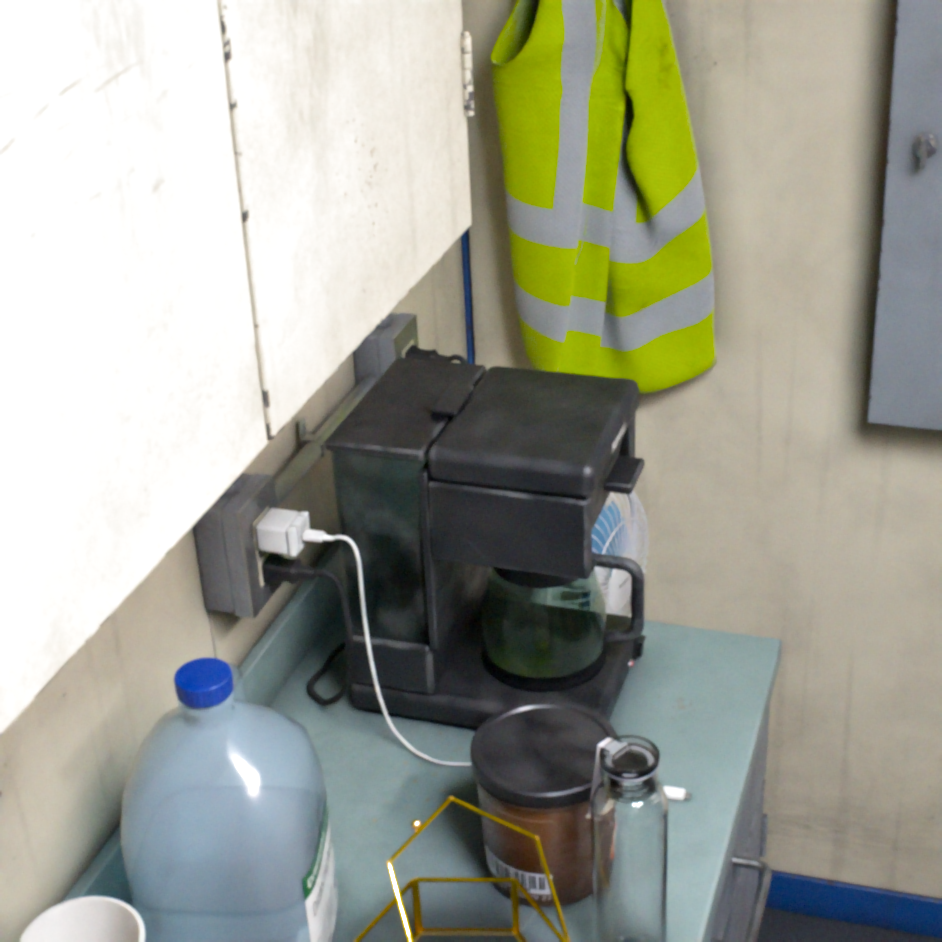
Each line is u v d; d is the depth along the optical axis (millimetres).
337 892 1341
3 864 1226
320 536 1480
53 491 685
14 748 1226
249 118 828
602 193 1984
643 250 2015
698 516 2256
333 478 1811
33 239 649
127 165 715
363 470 1901
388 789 1522
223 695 1183
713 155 2003
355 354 1823
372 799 1510
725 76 1951
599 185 1983
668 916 1352
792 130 1955
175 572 1460
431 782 1529
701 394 2166
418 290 2019
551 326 2040
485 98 2066
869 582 2216
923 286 1899
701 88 1968
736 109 1966
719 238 2053
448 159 1144
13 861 1239
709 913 1357
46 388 671
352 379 1835
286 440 1672
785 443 2159
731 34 1924
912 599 2206
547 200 1954
